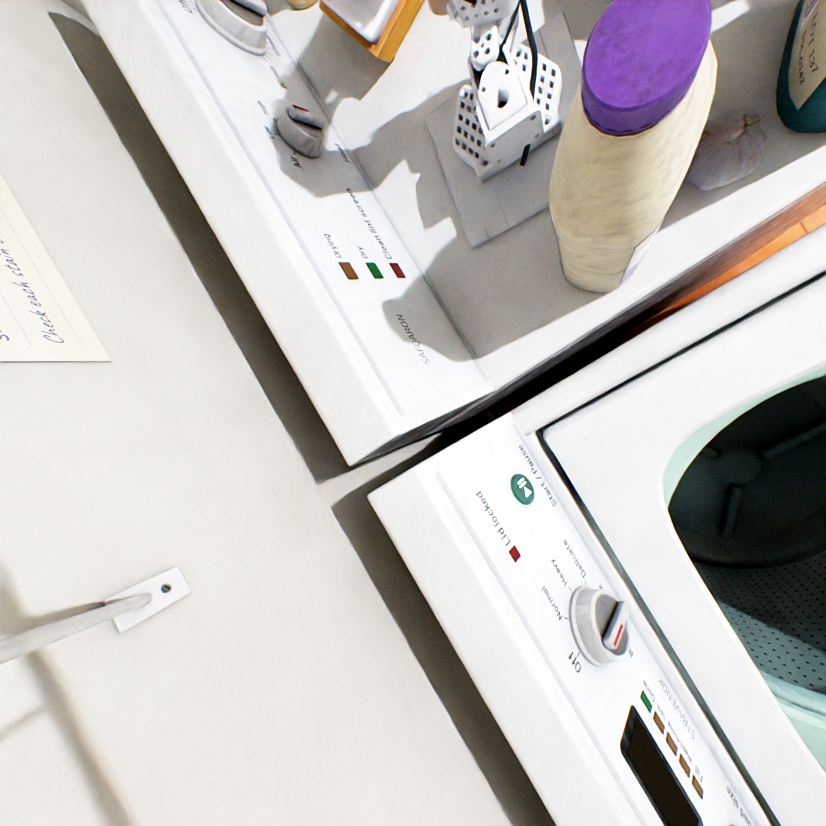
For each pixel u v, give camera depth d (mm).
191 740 250
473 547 328
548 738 316
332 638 374
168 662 261
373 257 407
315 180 399
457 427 979
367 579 452
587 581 407
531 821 470
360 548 469
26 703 204
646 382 386
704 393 369
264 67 425
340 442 346
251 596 330
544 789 327
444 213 440
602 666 361
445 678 475
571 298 405
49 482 258
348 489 507
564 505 438
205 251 515
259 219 337
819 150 314
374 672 393
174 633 272
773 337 341
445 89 416
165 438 339
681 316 372
